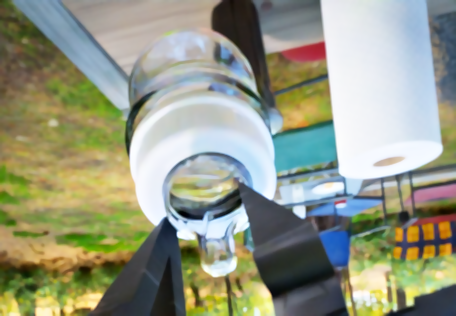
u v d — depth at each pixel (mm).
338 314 108
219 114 173
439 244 3790
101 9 534
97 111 2320
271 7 565
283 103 2483
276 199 4402
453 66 2283
